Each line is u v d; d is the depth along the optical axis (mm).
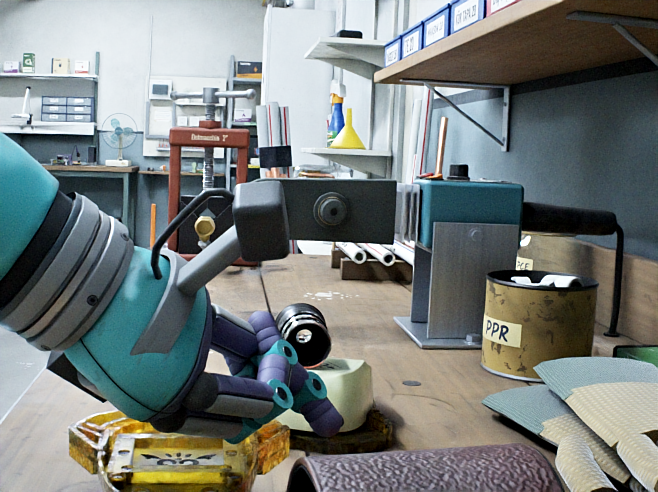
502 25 766
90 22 7339
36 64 7320
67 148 7444
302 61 3587
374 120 2560
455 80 1331
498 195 833
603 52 890
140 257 319
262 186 294
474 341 819
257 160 7296
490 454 314
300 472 320
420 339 829
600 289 961
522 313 695
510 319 702
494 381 697
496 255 834
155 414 312
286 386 356
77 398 598
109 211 7558
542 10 667
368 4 2727
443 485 293
